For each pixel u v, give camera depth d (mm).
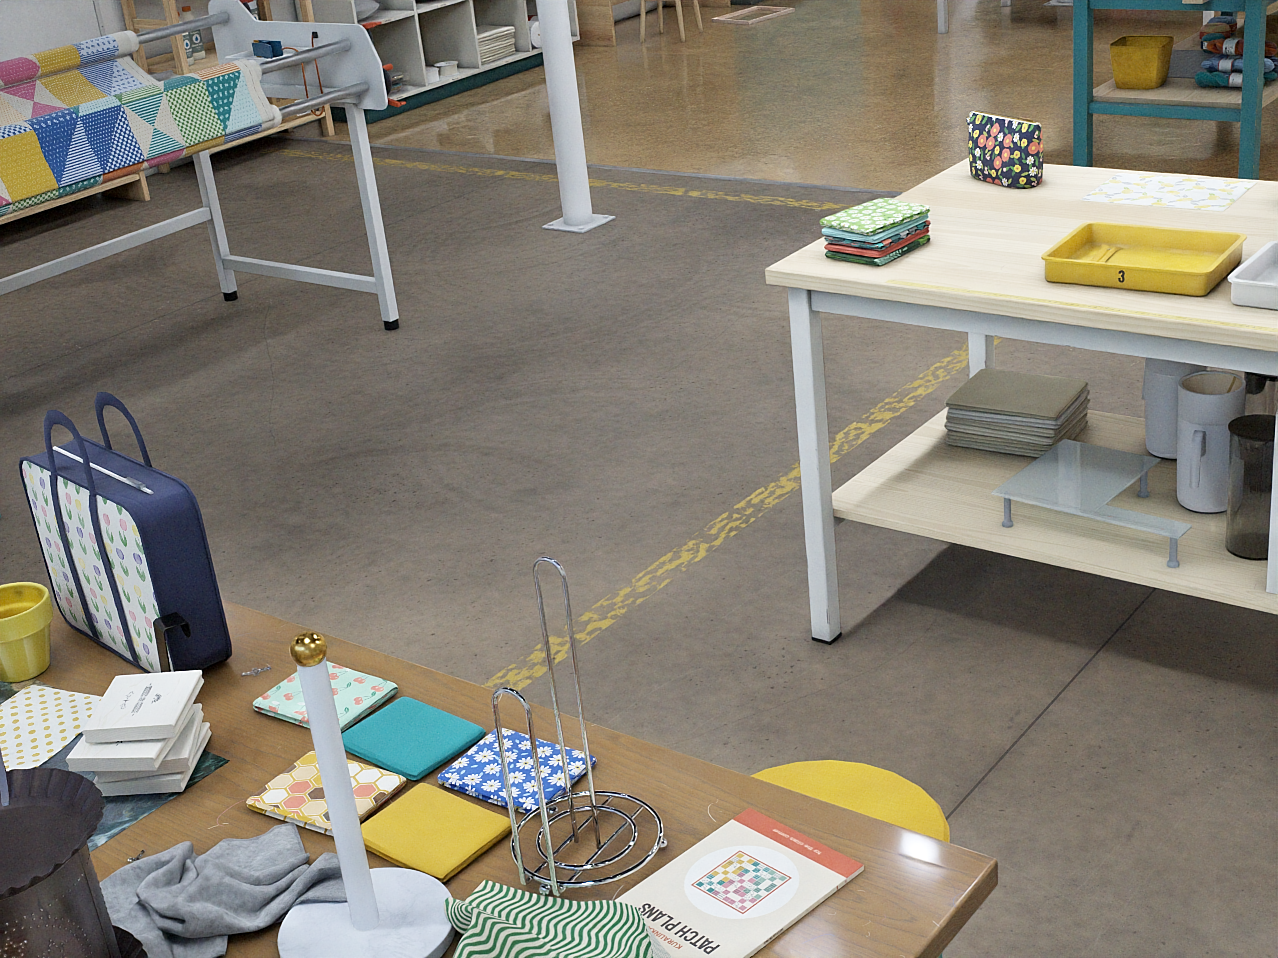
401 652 3637
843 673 3382
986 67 8209
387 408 4936
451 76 8833
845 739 3173
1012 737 3124
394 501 4344
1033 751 3078
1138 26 8715
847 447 4361
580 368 5072
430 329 5533
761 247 5972
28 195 4334
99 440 4937
